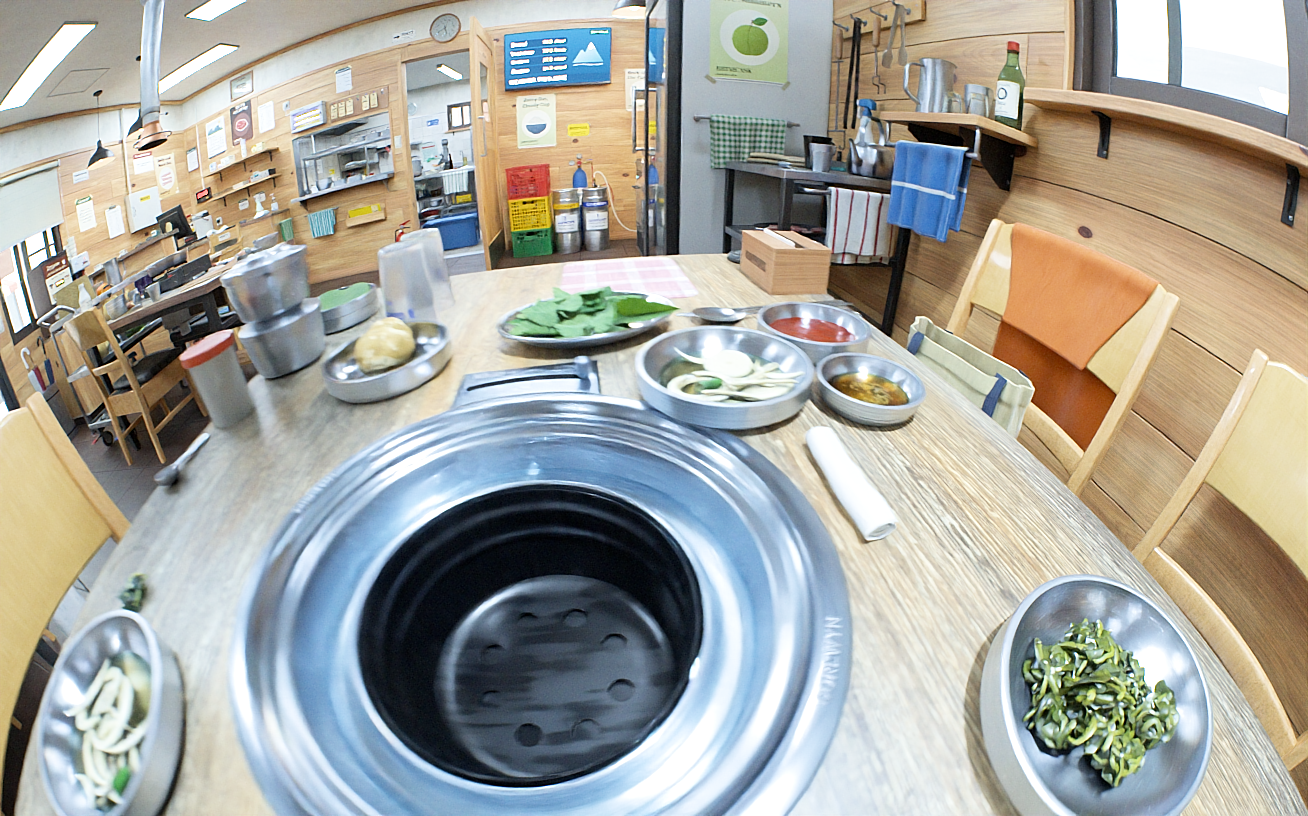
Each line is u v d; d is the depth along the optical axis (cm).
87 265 116.0
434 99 624.4
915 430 31.2
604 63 325.9
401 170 336.5
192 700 9.6
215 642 12.8
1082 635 13.3
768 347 38.6
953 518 23.4
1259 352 23.5
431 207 700.0
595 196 358.1
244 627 13.9
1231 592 33.8
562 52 311.8
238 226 201.3
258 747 9.3
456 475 30.9
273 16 156.5
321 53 244.4
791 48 131.3
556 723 23.9
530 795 13.7
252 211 298.6
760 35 127.0
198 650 11.9
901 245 121.7
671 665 27.9
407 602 24.7
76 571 13.3
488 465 32.1
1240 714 7.3
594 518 31.0
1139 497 57.3
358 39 251.6
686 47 125.9
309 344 38.3
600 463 33.2
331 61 253.4
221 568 16.7
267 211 293.2
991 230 72.1
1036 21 54.7
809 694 15.1
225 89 215.8
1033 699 12.7
